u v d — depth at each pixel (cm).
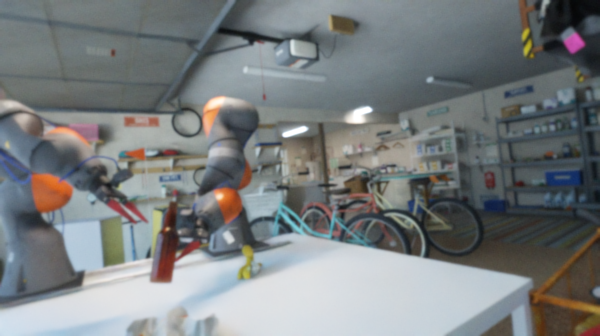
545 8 172.4
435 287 87.4
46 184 112.1
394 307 77.5
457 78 521.0
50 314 93.5
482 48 388.4
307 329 70.7
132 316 86.9
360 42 337.6
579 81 314.4
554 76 531.1
